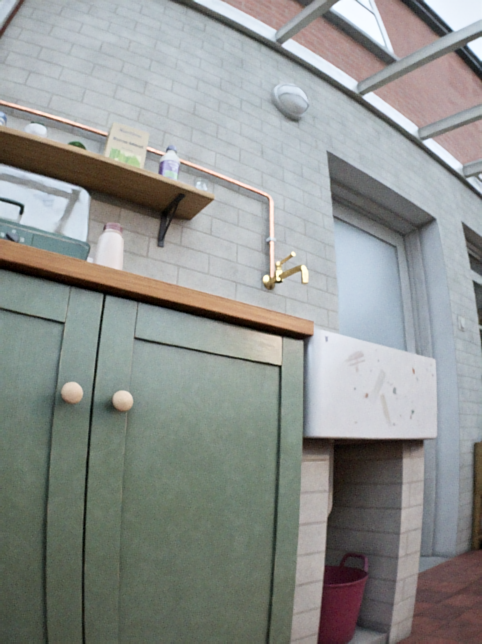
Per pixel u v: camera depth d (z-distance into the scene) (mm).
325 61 2327
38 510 597
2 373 629
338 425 953
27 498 594
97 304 739
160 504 707
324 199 1972
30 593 543
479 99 4521
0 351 636
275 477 844
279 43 2119
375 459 1228
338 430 949
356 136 2313
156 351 783
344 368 1004
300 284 1737
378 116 2559
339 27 2730
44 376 665
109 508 653
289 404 901
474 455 2197
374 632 988
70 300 714
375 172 2306
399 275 2629
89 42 1503
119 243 806
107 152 1296
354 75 2581
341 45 2645
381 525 1134
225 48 1927
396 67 2150
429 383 1188
